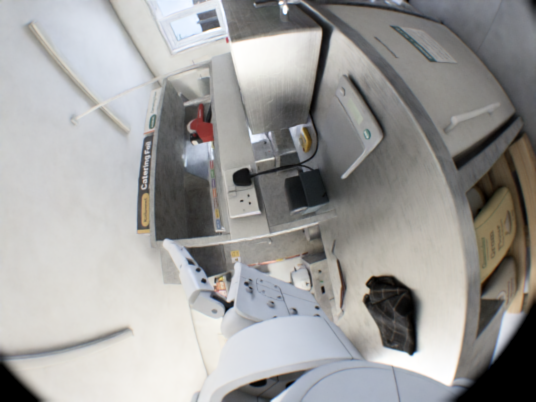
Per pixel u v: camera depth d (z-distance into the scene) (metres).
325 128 0.447
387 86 0.202
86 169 1.060
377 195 0.281
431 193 0.147
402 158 0.202
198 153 2.829
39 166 0.627
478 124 0.167
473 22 0.213
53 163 0.748
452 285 0.081
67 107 0.912
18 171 0.458
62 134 0.856
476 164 0.138
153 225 0.573
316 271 1.390
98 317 0.624
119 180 1.445
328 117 0.412
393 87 0.192
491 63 0.210
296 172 2.501
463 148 0.163
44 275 0.419
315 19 0.337
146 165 0.737
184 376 0.900
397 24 0.345
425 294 0.124
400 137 0.200
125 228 1.341
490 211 0.195
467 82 0.217
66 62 0.827
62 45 0.783
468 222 0.093
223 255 2.087
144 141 0.805
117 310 0.821
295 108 0.530
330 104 0.416
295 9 0.359
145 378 0.535
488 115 0.166
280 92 0.461
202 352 1.441
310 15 0.351
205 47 2.317
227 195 0.523
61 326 0.318
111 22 1.404
